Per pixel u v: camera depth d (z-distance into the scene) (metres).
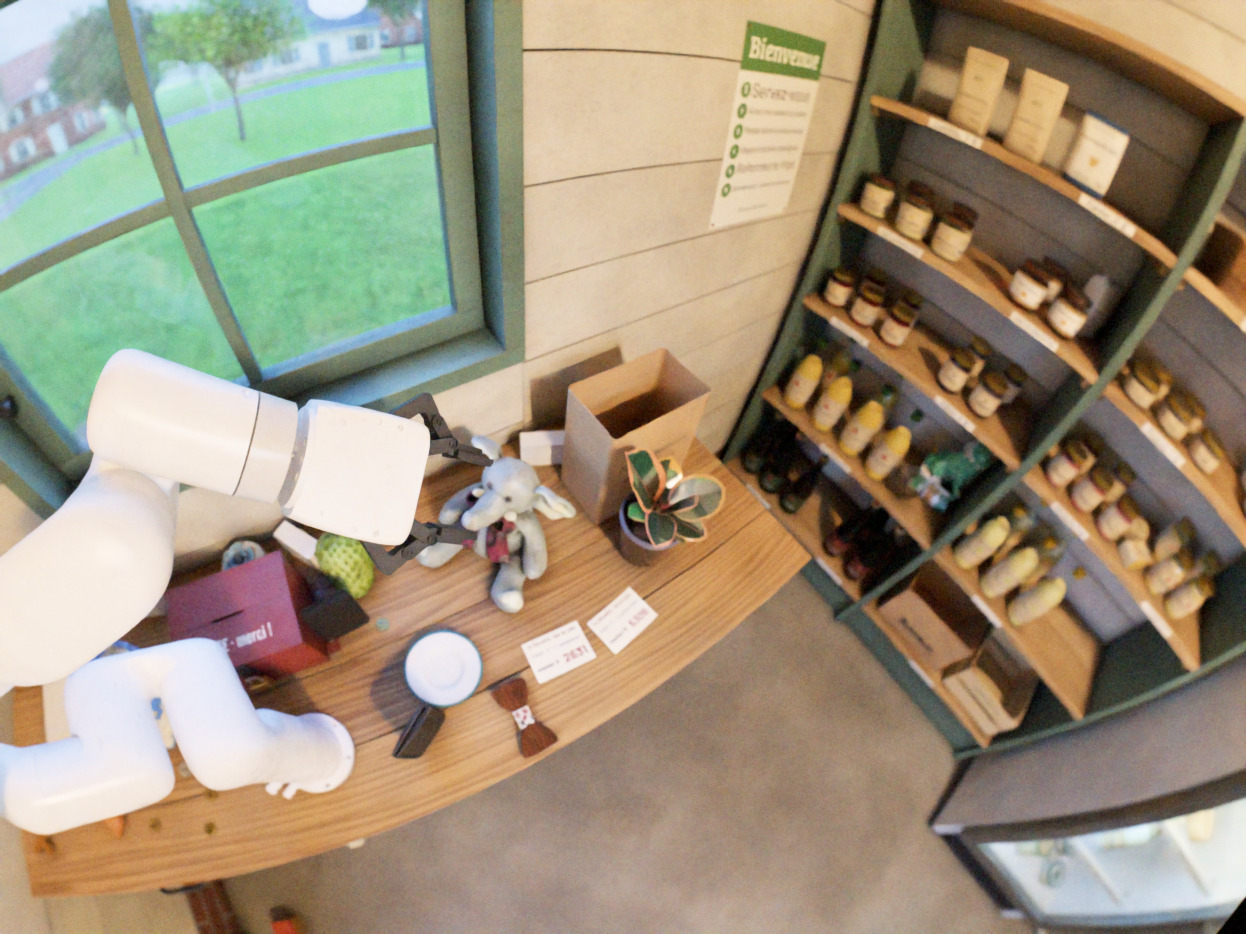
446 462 0.910
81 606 0.144
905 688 1.135
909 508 1.088
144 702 0.294
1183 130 0.277
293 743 0.391
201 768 0.271
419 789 0.484
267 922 0.638
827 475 1.660
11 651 0.115
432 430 0.384
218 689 0.340
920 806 0.810
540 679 0.614
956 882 0.550
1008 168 0.733
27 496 0.429
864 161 0.934
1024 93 0.509
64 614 0.137
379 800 0.466
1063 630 0.689
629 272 0.837
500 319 0.751
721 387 1.393
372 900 0.761
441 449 0.368
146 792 0.222
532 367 0.863
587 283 0.799
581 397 0.759
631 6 0.499
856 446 1.212
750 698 1.233
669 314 0.988
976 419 0.827
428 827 0.958
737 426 1.727
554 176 0.626
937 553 0.968
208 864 0.340
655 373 0.837
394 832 0.936
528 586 0.734
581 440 0.744
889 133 0.922
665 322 0.999
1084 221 0.591
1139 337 0.409
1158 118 0.325
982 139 0.603
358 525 0.306
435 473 0.914
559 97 0.548
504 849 0.917
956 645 0.939
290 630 0.545
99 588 0.151
